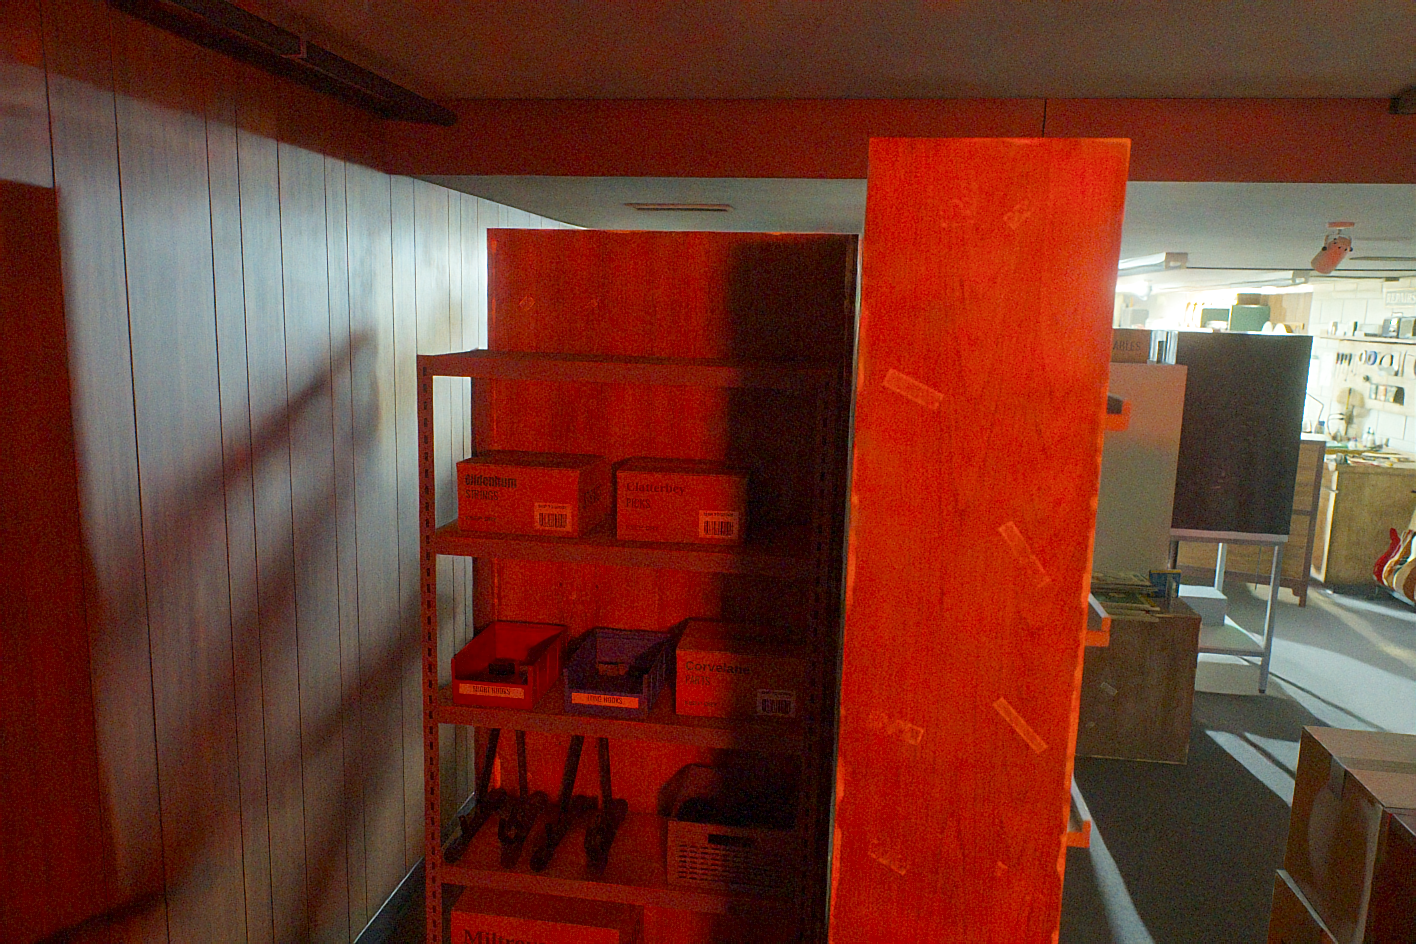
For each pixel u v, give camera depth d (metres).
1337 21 1.801
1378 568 6.869
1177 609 4.329
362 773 2.831
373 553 2.826
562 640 2.614
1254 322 9.994
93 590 1.779
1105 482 4.823
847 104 2.575
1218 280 8.713
